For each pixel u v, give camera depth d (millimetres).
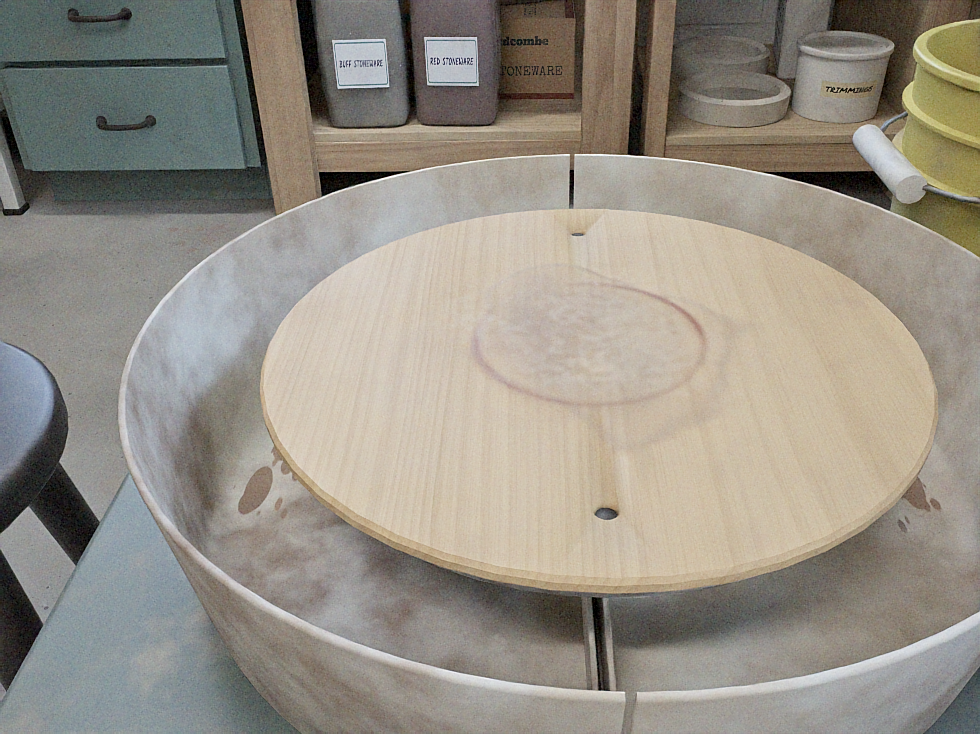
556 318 493
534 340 475
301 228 592
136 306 1594
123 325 1541
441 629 440
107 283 1666
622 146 1771
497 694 286
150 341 469
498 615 447
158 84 1741
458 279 532
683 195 646
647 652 426
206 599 364
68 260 1747
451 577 468
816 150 1773
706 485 379
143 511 520
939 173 563
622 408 425
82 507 701
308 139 1784
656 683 412
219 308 539
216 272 536
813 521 360
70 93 1756
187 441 492
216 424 531
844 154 1776
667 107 1731
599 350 466
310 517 507
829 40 1832
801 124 1803
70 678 427
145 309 1584
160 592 469
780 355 458
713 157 1787
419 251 563
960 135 538
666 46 1669
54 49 1712
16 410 554
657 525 361
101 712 411
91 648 441
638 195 656
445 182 644
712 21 2268
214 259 534
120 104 1765
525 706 287
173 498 443
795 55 2012
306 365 461
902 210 609
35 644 445
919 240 545
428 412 426
